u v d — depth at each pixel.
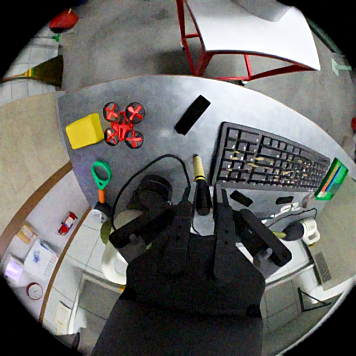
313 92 0.515
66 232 1.072
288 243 0.461
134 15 0.305
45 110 0.503
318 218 0.361
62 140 0.844
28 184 0.462
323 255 0.235
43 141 0.589
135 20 0.347
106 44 0.464
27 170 0.445
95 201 0.340
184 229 0.072
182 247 0.060
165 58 0.612
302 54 0.089
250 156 0.200
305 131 0.169
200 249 0.064
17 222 0.296
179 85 0.159
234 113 0.179
